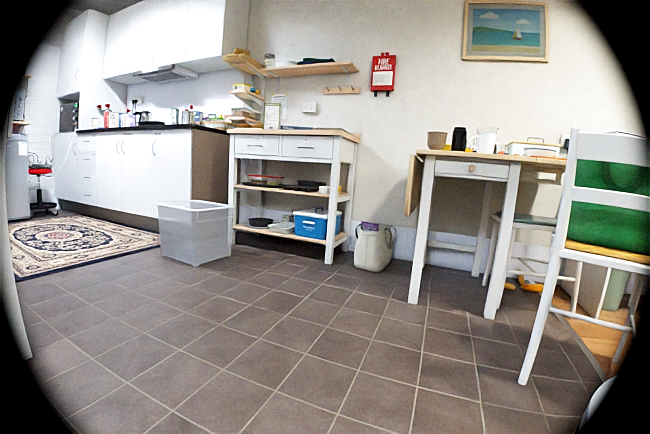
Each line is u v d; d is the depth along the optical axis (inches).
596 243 31.47
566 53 63.64
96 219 106.80
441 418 28.28
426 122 79.29
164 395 28.47
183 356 35.41
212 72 104.15
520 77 68.91
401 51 79.32
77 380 27.79
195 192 86.02
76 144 107.32
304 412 28.51
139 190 93.81
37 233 79.62
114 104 119.25
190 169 83.78
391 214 85.95
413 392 32.24
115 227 97.05
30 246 67.20
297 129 82.00
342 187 90.72
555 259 31.67
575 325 48.58
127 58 104.58
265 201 102.08
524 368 33.20
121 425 23.56
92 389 27.12
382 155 84.92
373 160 86.09
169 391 29.16
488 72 71.70
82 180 107.79
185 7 90.99
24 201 92.50
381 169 85.51
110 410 24.99
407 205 52.83
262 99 96.30
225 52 88.95
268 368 34.99
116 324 40.28
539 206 70.96
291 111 94.26
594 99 62.58
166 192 88.75
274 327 44.58
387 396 31.48
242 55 82.89
